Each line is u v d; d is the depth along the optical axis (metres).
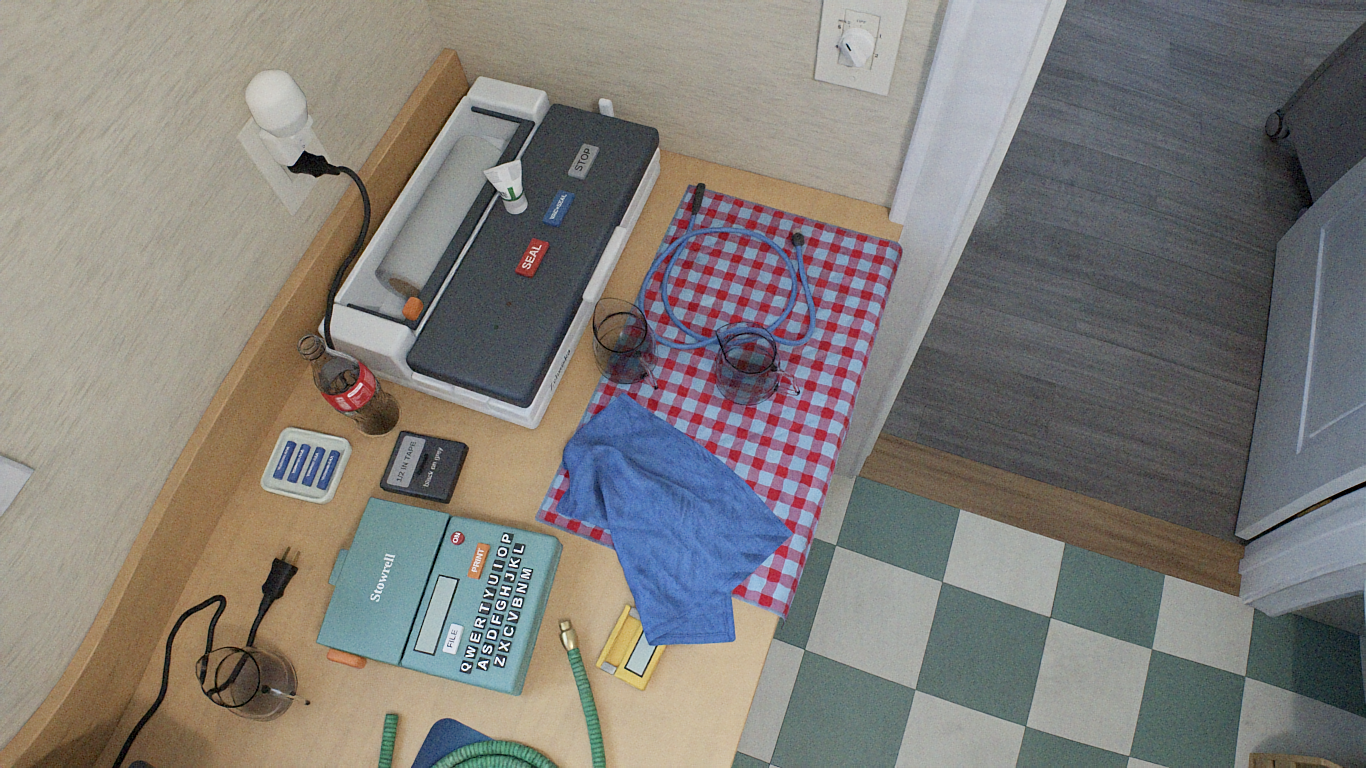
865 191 0.979
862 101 0.858
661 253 0.972
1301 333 1.680
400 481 0.847
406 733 0.754
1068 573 1.679
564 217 0.894
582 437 0.852
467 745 0.737
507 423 0.887
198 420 0.808
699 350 0.913
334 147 0.885
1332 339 1.536
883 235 0.969
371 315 0.839
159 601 0.786
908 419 1.846
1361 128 1.810
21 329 0.574
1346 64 1.877
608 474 0.840
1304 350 1.638
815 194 1.000
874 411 1.461
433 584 0.774
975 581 1.683
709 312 0.934
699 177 1.020
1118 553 1.690
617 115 1.019
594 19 0.890
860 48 0.778
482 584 0.772
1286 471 1.536
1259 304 1.929
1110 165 2.130
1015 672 1.601
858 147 0.919
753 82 0.890
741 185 1.011
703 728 0.745
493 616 0.756
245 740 0.753
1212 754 1.496
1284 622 1.596
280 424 0.900
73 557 0.680
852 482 1.788
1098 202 2.079
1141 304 1.944
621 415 0.877
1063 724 1.551
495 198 0.923
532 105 0.951
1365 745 1.494
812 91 0.871
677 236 0.982
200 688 0.776
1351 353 1.447
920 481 1.782
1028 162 2.143
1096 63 2.296
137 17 0.587
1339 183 1.739
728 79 0.899
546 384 0.855
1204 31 2.357
